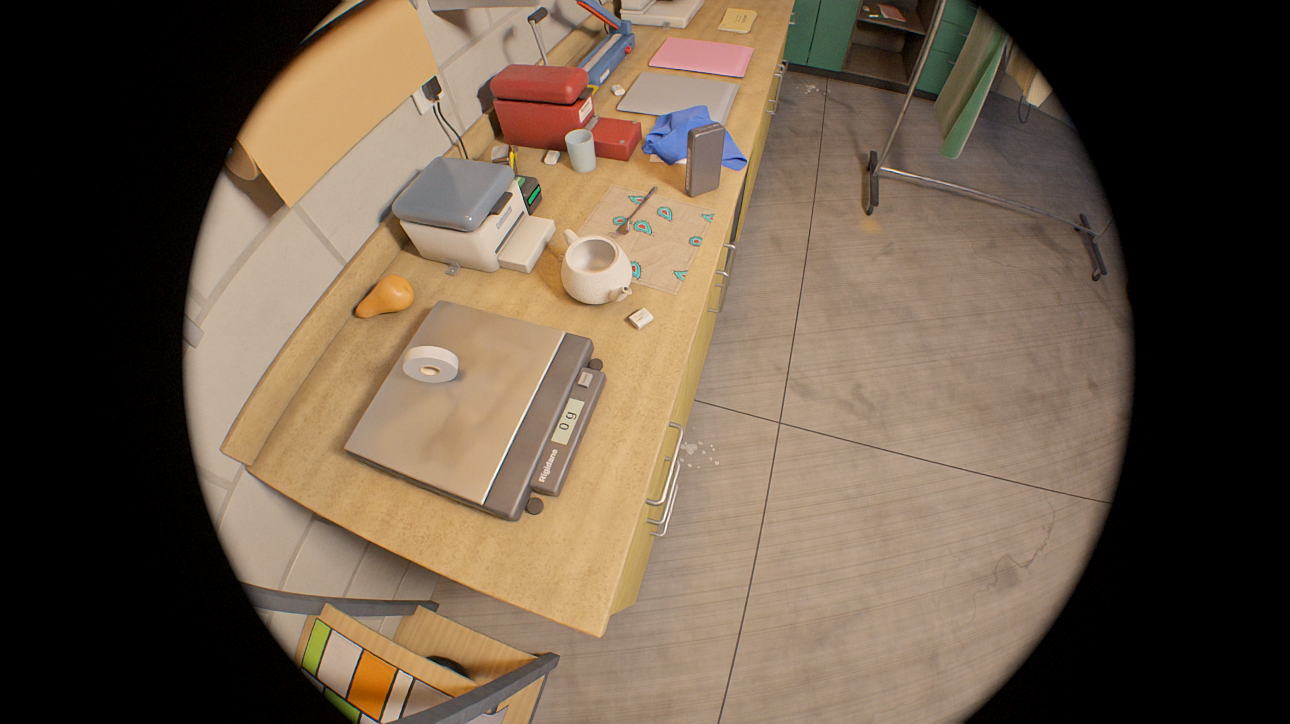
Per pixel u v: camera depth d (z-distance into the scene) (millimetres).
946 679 1116
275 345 634
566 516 572
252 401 590
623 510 575
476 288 784
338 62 487
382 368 697
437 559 541
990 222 2152
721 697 1139
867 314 1834
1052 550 1288
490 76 977
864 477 1468
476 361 645
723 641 1219
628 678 1171
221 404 548
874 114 2707
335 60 482
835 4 2473
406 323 746
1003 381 1648
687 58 1230
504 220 779
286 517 708
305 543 762
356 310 742
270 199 560
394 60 576
